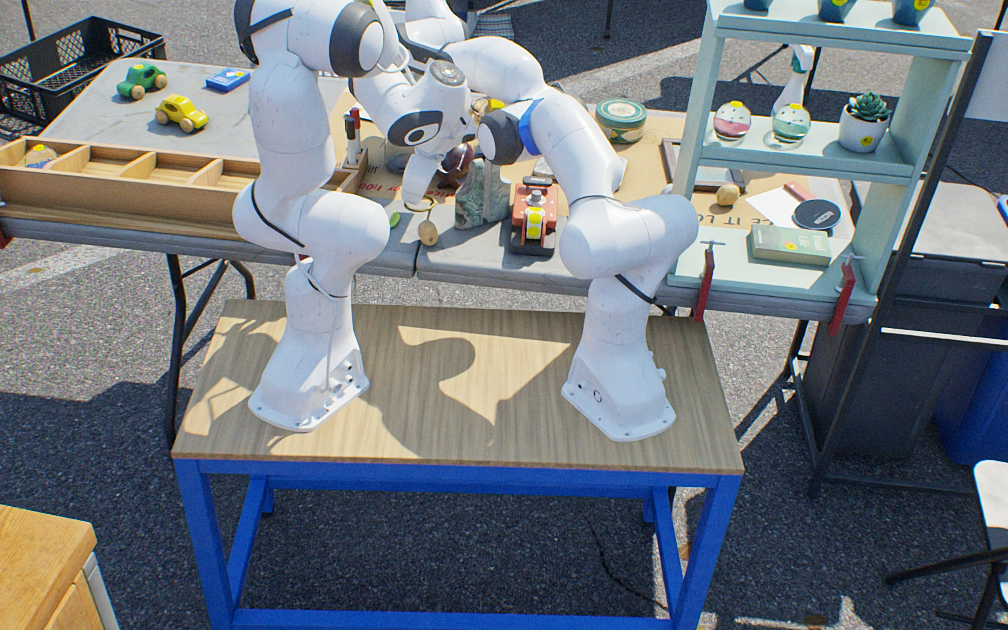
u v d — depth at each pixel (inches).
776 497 95.91
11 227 75.58
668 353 73.81
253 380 68.58
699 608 74.68
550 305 117.77
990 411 95.72
